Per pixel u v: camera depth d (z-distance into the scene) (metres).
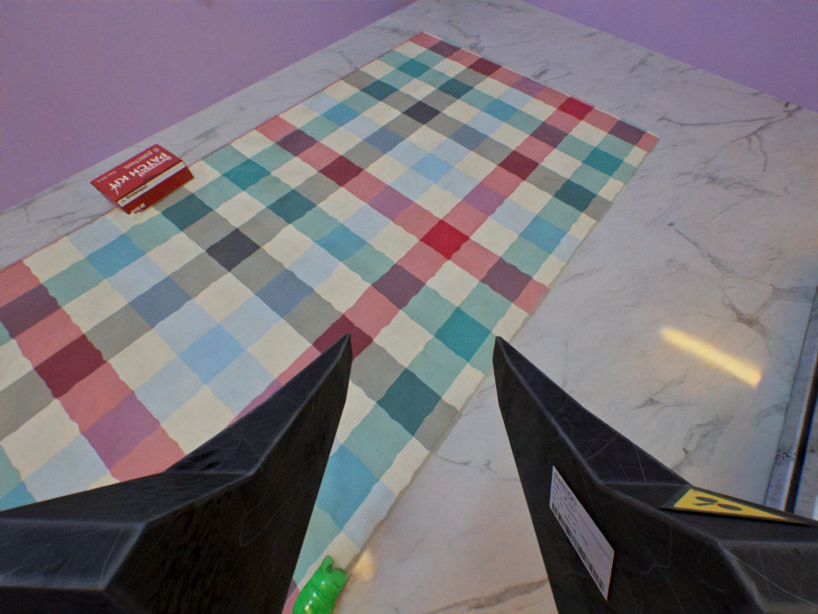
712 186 0.453
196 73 0.455
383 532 0.254
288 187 0.420
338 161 0.446
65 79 0.363
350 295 0.350
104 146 0.423
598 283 0.371
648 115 0.525
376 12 0.622
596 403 0.307
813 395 0.302
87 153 0.414
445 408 0.299
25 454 0.269
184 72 0.444
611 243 0.399
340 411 0.102
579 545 0.065
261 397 0.297
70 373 0.300
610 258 0.388
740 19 0.533
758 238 0.412
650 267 0.384
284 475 0.071
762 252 0.401
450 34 0.622
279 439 0.068
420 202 0.417
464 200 0.421
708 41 0.571
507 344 0.105
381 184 0.429
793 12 0.496
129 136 0.437
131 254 0.363
